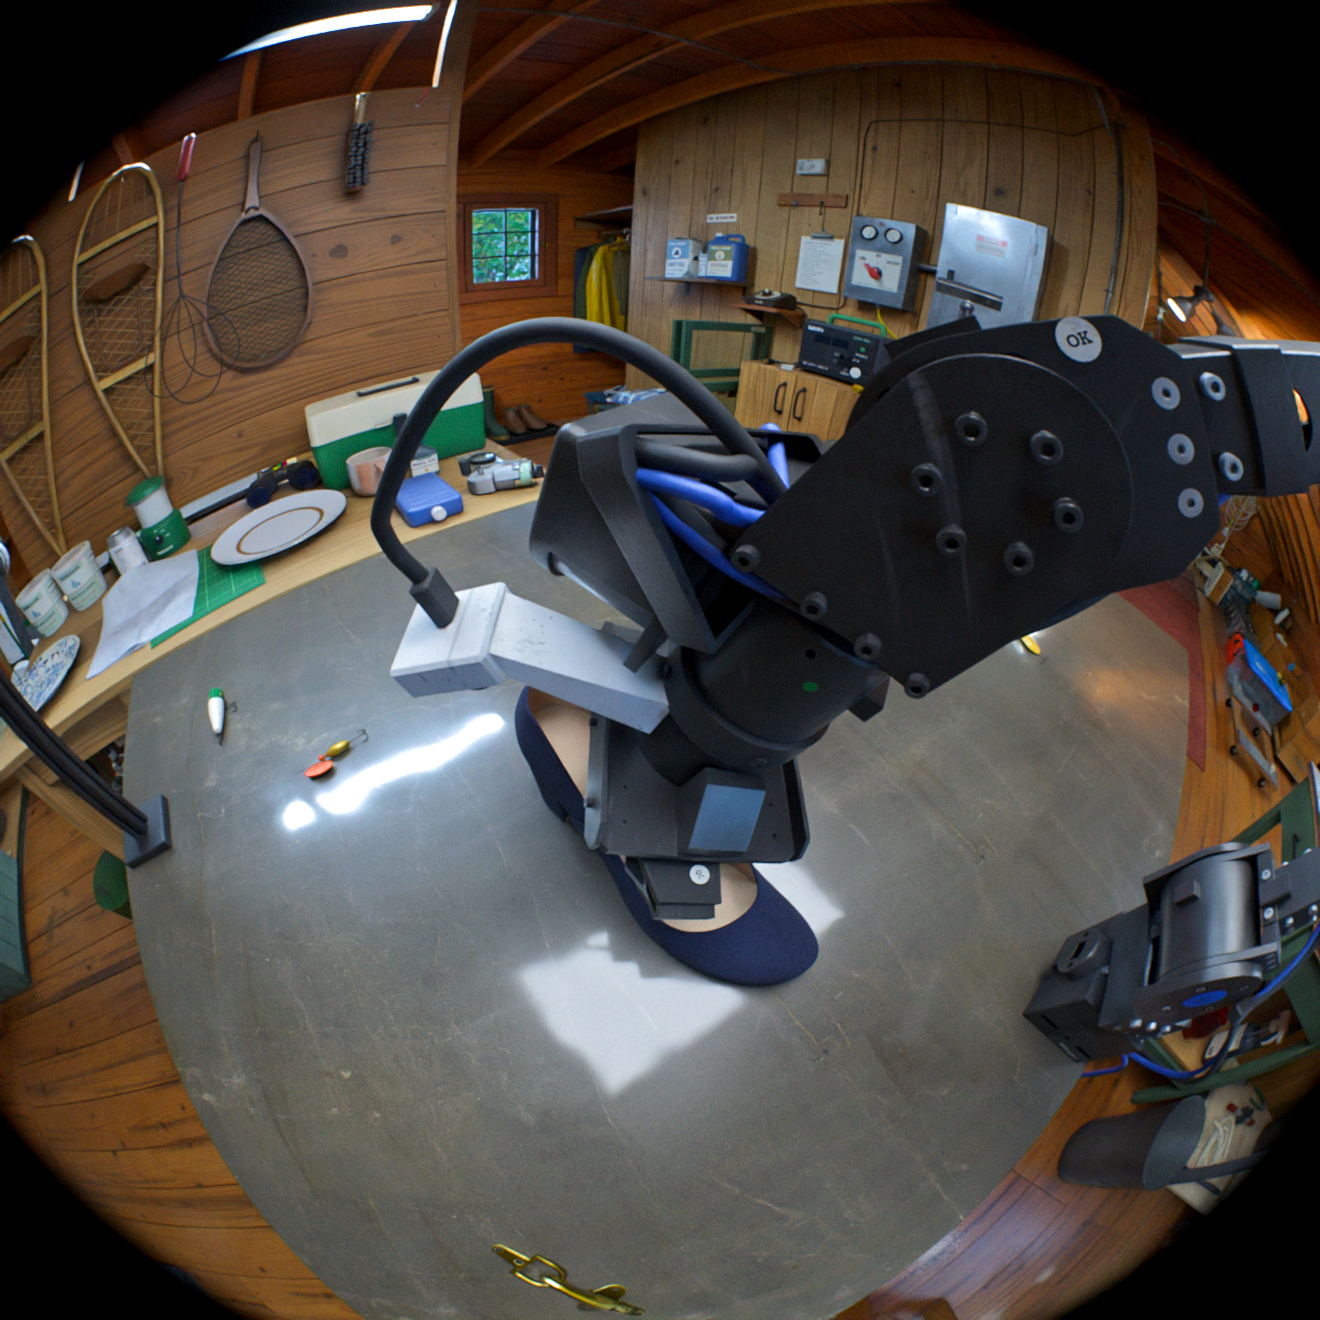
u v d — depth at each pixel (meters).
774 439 0.126
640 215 1.828
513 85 0.713
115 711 0.466
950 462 0.068
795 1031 0.234
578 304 2.611
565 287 2.592
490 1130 0.179
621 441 0.092
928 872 0.308
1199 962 0.098
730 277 1.635
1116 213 0.387
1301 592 1.552
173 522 0.647
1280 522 1.558
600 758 0.183
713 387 1.746
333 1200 0.112
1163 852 0.295
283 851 0.291
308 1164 0.129
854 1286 0.079
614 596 0.149
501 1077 0.206
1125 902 0.267
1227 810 1.094
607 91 0.881
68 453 0.424
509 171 1.652
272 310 0.580
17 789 0.775
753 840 0.193
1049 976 0.237
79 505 0.509
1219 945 0.093
